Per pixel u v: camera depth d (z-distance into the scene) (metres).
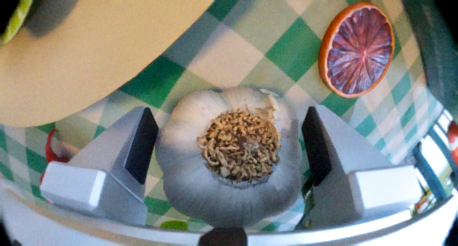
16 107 0.053
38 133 0.085
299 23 0.080
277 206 0.065
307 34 0.084
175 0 0.050
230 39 0.080
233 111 0.067
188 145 0.063
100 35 0.053
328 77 0.097
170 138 0.067
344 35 0.083
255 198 0.062
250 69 0.091
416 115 0.151
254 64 0.090
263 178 0.061
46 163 0.101
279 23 0.079
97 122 0.092
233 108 0.068
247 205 0.061
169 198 0.069
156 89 0.088
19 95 0.053
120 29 0.053
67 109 0.061
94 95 0.061
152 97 0.091
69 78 0.057
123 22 0.052
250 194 0.061
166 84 0.088
